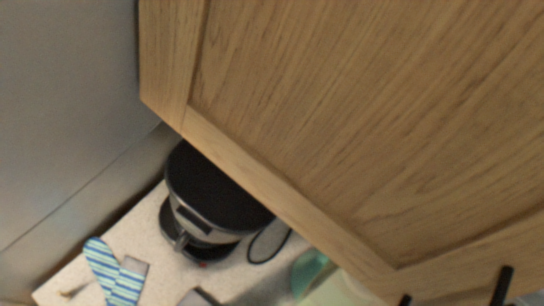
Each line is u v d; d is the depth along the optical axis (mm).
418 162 188
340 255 291
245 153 334
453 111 155
